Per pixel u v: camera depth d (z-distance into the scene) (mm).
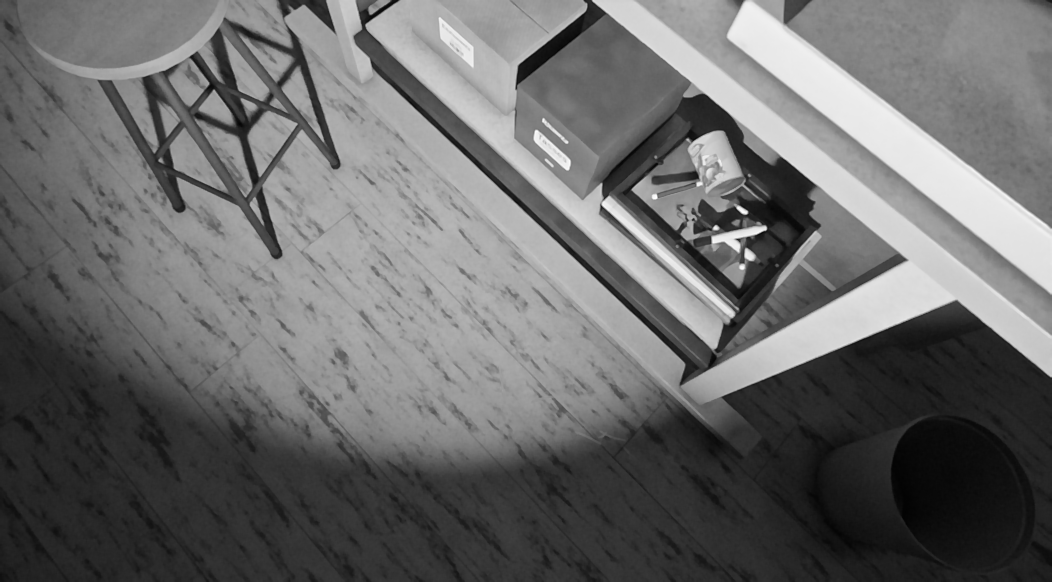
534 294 1456
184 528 1236
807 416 1402
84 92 1557
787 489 1344
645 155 1264
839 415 1408
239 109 1571
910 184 505
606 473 1329
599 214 1207
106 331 1358
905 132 470
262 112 1573
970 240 491
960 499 1204
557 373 1396
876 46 484
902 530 1044
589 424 1362
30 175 1471
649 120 1144
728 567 1281
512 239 1398
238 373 1347
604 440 1352
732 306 1096
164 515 1242
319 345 1380
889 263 651
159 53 885
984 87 477
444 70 1301
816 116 522
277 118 1570
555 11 1171
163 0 917
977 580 1307
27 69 1568
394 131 1581
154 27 899
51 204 1450
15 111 1526
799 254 1211
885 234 519
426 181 1538
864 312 703
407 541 1256
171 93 984
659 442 1359
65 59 871
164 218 1457
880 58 480
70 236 1426
